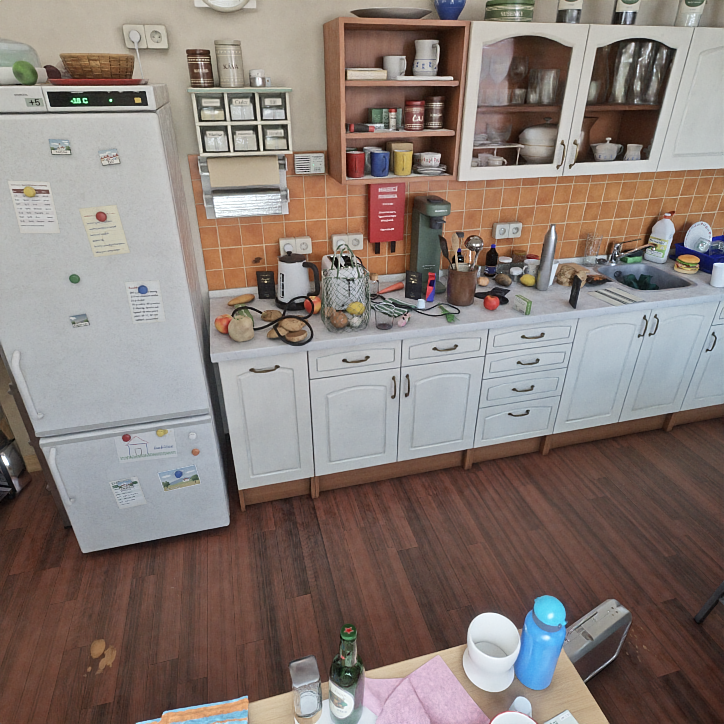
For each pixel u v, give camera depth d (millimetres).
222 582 2045
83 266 1584
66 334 1669
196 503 2135
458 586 2030
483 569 2100
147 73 1950
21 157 1410
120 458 1939
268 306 2318
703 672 1738
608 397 2627
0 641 1831
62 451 1863
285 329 2019
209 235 2286
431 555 2162
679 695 1673
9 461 2398
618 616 1636
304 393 2135
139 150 1476
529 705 835
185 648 1809
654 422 2904
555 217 2699
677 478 2578
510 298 2405
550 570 2097
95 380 1768
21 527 2294
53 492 2184
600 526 2302
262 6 1945
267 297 2394
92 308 1651
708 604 1831
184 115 2047
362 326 2134
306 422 2207
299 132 2187
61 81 1396
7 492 2415
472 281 2267
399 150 2163
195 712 850
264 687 1694
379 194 2351
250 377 2033
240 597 1986
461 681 901
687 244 2857
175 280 1678
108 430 1878
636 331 2458
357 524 2311
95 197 1503
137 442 1925
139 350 1758
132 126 1444
